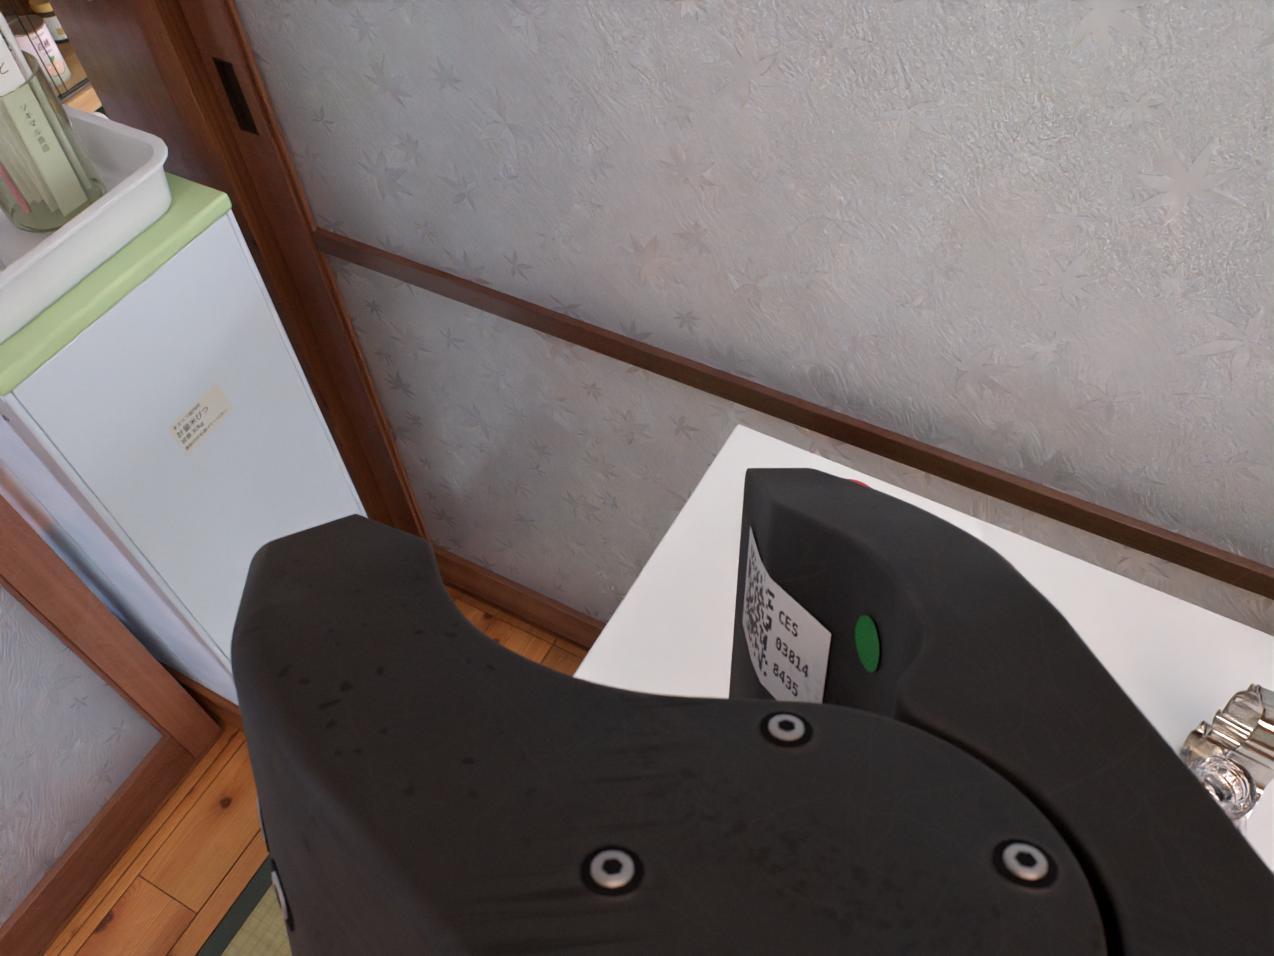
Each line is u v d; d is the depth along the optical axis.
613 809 0.081
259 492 1.096
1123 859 0.077
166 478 0.961
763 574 0.153
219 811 1.345
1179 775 0.086
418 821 0.079
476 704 0.093
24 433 0.822
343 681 0.097
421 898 0.073
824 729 0.091
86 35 0.903
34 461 0.876
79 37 0.910
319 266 1.044
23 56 0.770
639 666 0.650
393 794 0.082
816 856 0.077
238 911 1.265
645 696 0.095
